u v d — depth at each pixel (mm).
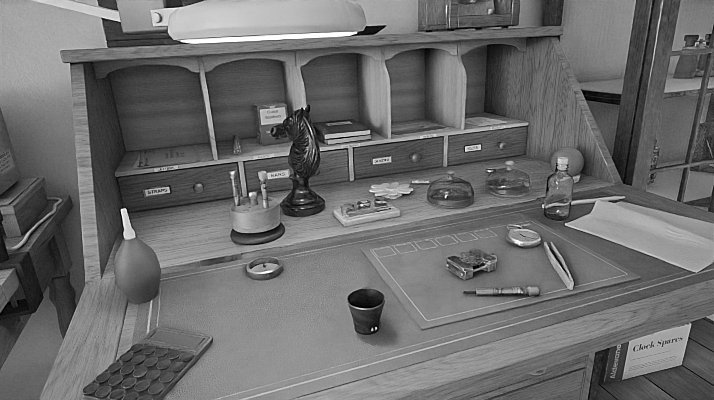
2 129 834
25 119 953
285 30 369
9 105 937
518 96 1131
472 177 987
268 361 454
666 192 1298
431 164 1057
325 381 424
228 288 591
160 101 998
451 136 1051
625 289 547
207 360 460
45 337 1103
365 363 445
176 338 487
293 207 817
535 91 1073
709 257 605
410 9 1151
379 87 1005
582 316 502
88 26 940
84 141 691
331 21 384
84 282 1094
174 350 465
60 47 935
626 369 1428
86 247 640
